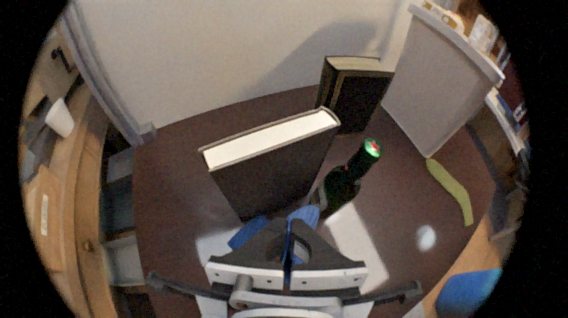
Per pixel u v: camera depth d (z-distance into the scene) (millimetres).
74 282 136
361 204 369
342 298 78
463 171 405
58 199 203
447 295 608
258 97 530
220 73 421
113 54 251
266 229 142
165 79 369
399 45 513
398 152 439
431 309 654
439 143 369
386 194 379
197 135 458
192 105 465
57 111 235
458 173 402
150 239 316
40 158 204
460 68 225
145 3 207
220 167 169
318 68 515
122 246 702
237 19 323
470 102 234
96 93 261
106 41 218
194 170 406
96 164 413
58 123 250
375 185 391
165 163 414
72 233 204
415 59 339
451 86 271
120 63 277
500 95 908
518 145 491
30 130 222
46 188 167
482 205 333
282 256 162
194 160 420
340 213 360
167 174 399
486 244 798
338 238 333
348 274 82
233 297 70
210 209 361
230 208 364
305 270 88
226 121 482
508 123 584
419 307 407
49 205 164
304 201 374
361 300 78
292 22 368
